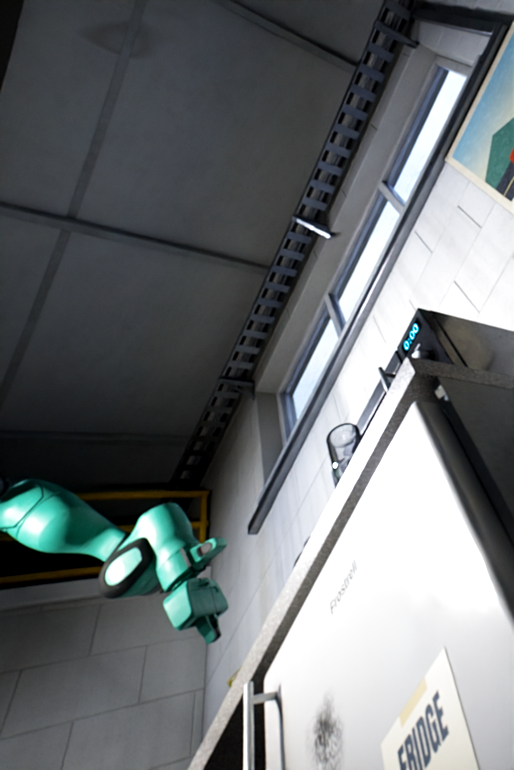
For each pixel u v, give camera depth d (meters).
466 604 0.559
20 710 2.298
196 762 0.980
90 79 2.821
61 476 3.727
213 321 3.652
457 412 0.724
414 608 0.623
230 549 2.884
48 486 1.336
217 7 2.889
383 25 2.790
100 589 1.213
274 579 2.335
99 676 2.467
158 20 2.820
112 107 2.902
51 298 3.206
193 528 3.204
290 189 3.457
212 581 1.297
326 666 0.738
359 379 2.234
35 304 3.185
